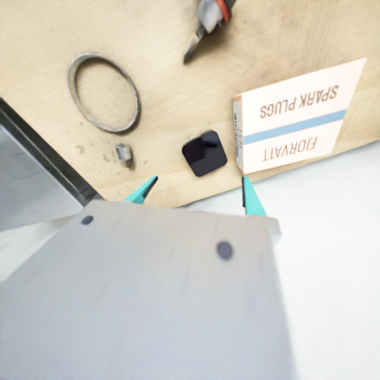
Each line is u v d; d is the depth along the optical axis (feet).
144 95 0.434
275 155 0.484
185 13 0.341
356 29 0.374
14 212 0.830
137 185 0.632
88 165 0.562
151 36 0.361
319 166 0.715
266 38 0.375
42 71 0.388
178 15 0.342
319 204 0.542
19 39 0.351
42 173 0.691
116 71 0.397
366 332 0.278
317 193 0.587
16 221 0.875
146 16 0.340
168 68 0.400
